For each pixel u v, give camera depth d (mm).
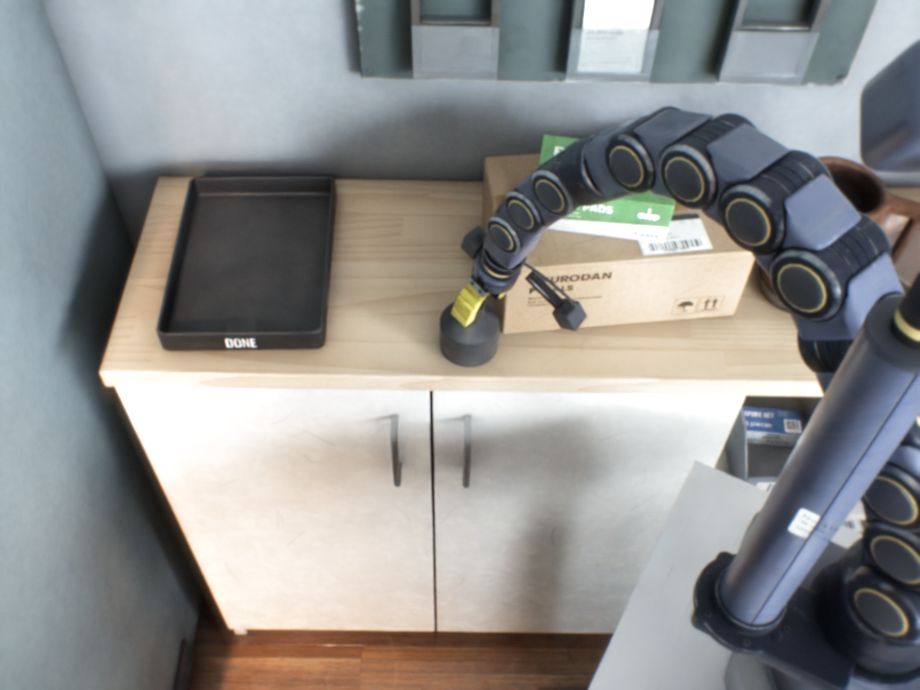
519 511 1412
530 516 1425
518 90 1234
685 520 1068
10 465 1072
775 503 665
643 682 954
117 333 1171
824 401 580
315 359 1150
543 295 964
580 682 1807
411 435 1250
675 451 1276
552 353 1161
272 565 1566
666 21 1132
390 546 1507
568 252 1103
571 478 1335
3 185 1046
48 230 1163
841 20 1130
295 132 1291
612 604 1682
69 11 1148
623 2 1091
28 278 1111
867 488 667
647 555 1526
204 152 1320
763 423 1549
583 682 1807
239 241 1265
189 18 1154
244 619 1749
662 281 1132
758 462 1544
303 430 1242
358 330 1179
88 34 1173
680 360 1157
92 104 1257
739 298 1178
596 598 1662
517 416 1212
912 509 645
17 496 1091
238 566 1570
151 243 1267
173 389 1171
